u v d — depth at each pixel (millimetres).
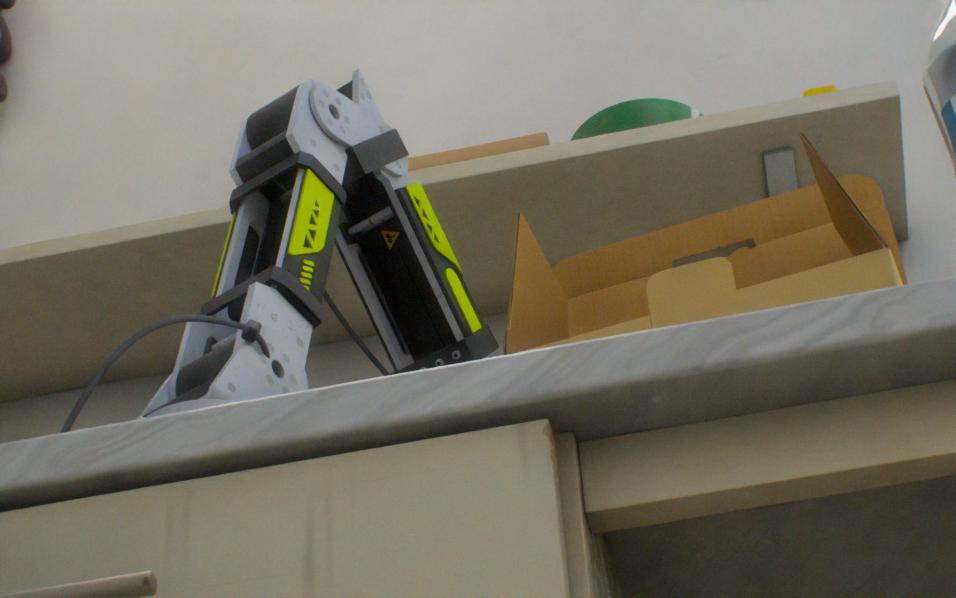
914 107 1772
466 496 907
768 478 914
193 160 1924
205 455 942
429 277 1418
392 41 1967
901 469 911
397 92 1922
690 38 1883
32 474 955
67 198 1929
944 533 1033
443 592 879
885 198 1638
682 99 1837
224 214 1620
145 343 1731
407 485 918
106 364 1076
